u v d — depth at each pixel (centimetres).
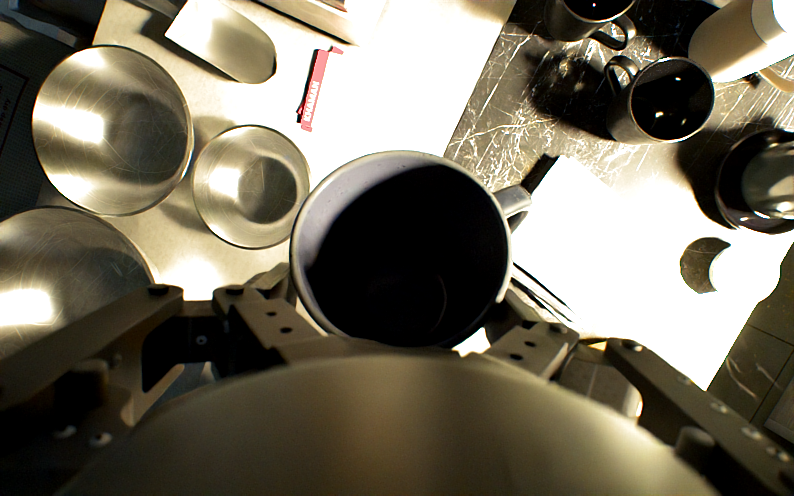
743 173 44.8
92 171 50.4
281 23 49.7
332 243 18.7
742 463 6.1
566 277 48.5
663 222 48.9
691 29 46.6
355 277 23.3
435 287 23.3
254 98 50.8
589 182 47.5
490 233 15.5
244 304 8.7
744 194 44.8
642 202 48.8
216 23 49.6
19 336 51.0
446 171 15.5
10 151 69.9
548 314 50.8
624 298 50.0
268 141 48.2
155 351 9.9
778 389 133.1
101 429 6.1
